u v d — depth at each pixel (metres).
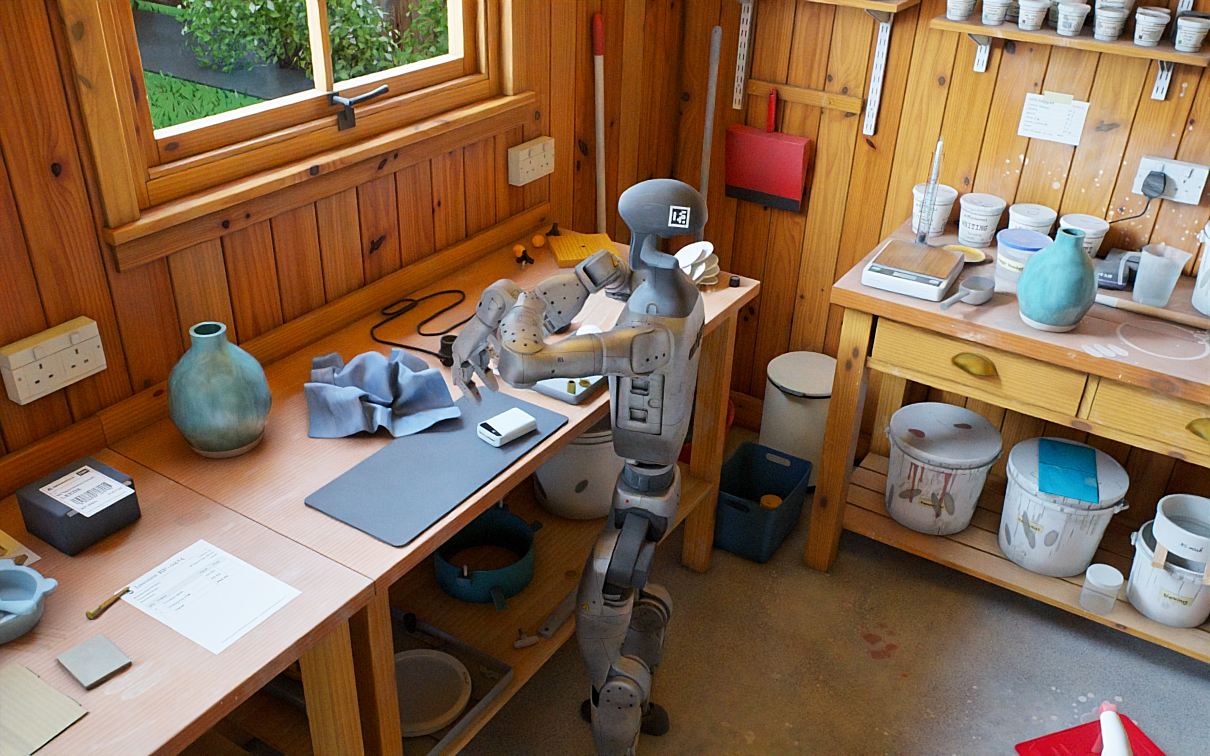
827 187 3.026
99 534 1.545
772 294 3.271
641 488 1.874
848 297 2.469
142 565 1.509
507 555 2.435
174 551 1.538
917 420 2.849
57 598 1.443
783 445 3.146
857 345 2.543
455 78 2.344
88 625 1.400
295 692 2.046
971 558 2.759
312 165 1.957
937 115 2.776
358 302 2.190
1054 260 2.240
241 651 1.369
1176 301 2.472
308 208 2.017
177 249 1.774
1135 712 2.486
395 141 2.123
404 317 2.229
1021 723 2.443
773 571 2.886
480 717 2.012
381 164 2.134
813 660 2.596
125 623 1.406
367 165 2.101
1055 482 2.606
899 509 2.862
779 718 2.430
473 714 1.998
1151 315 2.389
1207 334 2.323
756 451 3.088
